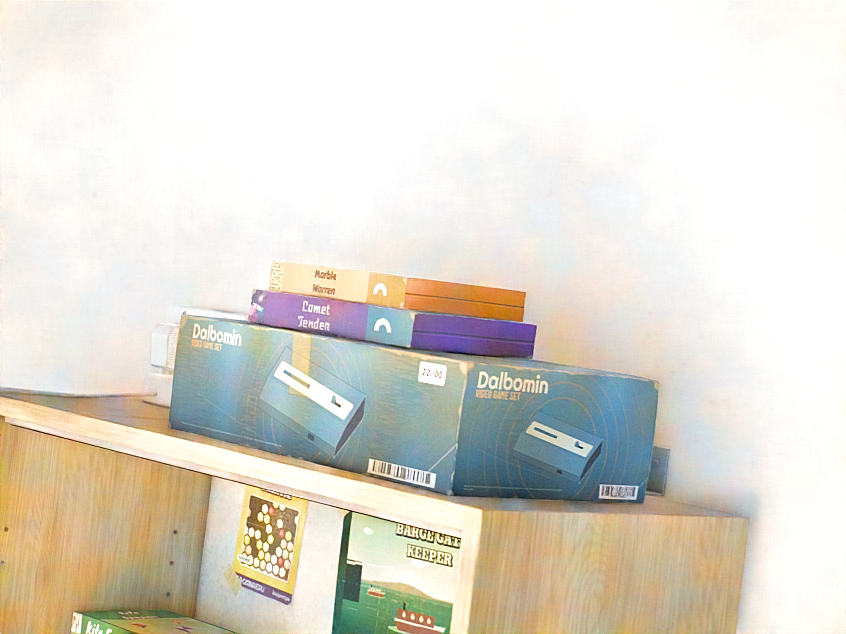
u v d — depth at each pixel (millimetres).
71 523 2065
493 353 1702
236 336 1758
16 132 2574
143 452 1819
